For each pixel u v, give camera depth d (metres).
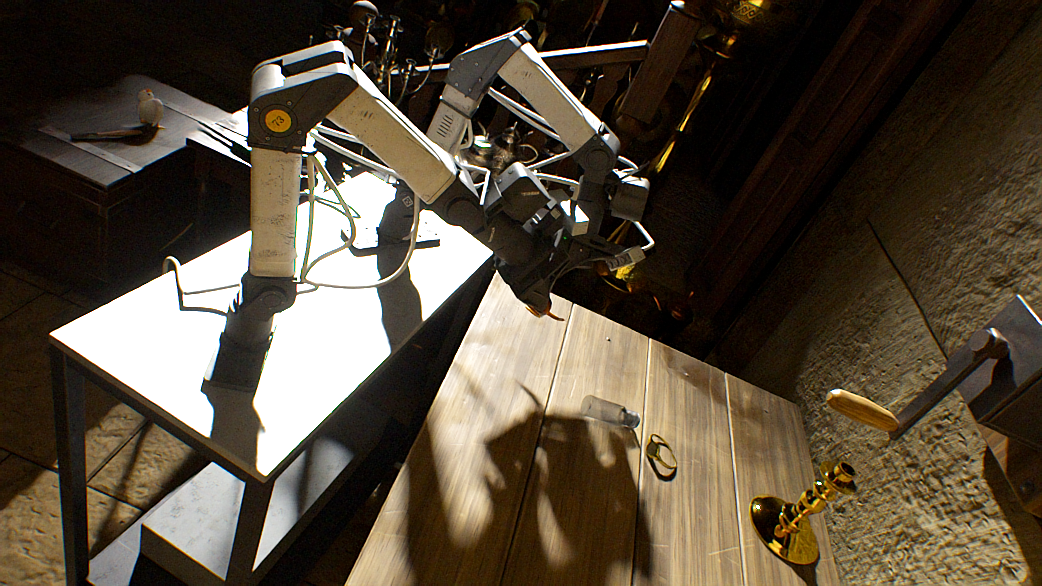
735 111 3.240
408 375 2.173
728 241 2.178
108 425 1.653
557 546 0.839
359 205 1.311
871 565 0.960
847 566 1.007
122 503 1.521
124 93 2.053
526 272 0.957
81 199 1.726
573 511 0.892
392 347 1.031
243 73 3.421
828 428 1.217
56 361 0.845
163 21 3.549
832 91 1.863
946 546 0.847
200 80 3.196
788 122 2.013
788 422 1.249
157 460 1.629
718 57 2.000
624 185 1.071
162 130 1.972
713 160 3.284
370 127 0.746
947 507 0.873
